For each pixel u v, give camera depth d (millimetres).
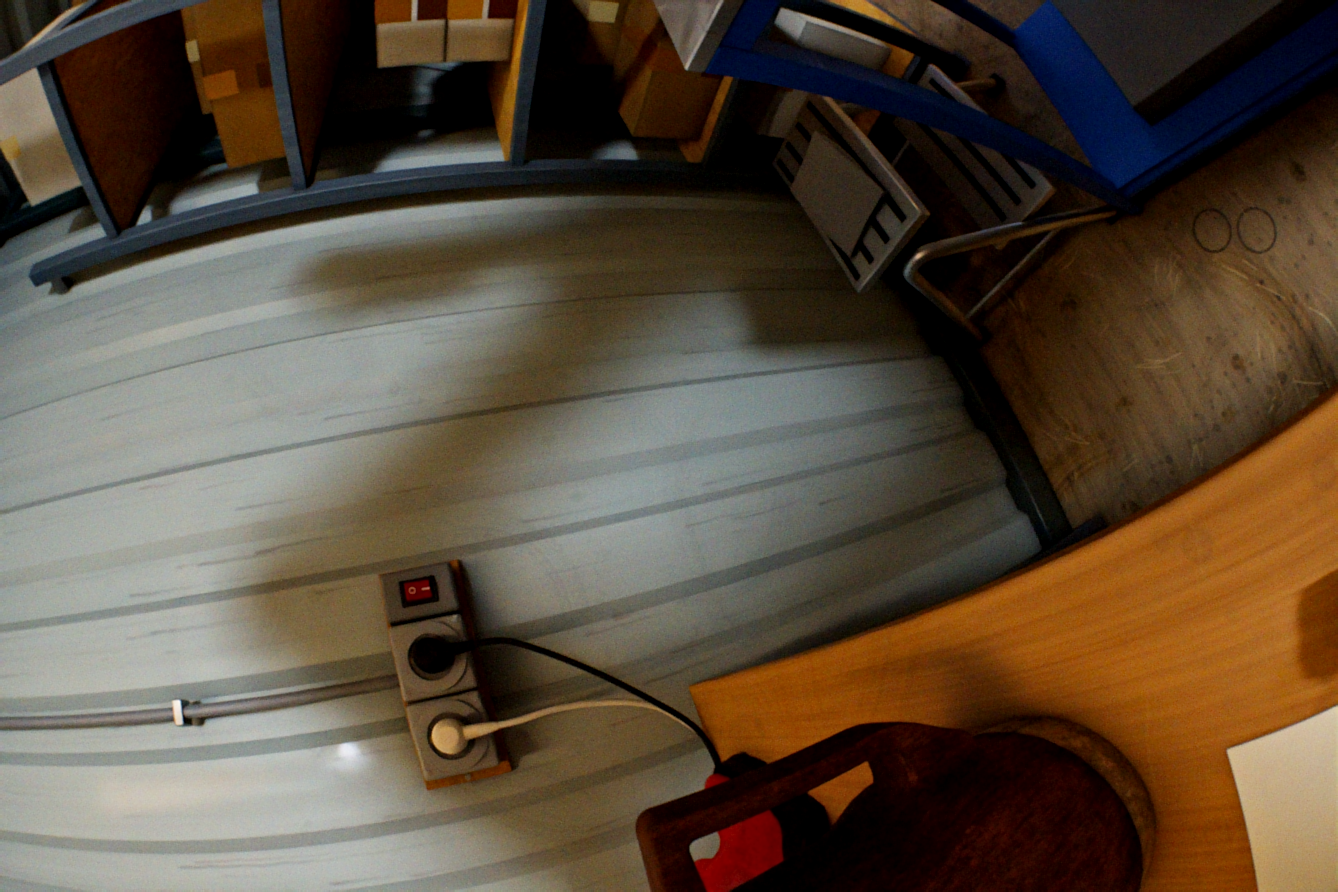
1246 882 67
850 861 129
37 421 488
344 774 466
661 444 770
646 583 669
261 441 627
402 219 871
